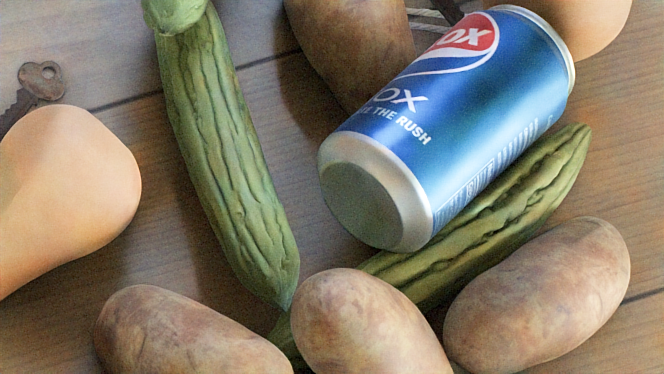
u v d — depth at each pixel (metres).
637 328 0.843
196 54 0.855
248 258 0.803
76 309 0.840
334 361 0.754
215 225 0.831
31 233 0.806
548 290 0.780
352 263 0.852
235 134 0.835
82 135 0.801
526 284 0.782
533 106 0.812
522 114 0.809
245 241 0.807
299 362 0.813
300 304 0.756
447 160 0.787
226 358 0.746
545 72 0.815
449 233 0.824
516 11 0.833
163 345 0.758
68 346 0.833
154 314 0.769
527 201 0.831
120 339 0.776
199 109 0.844
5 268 0.811
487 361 0.786
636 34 0.902
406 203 0.784
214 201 0.826
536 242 0.812
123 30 0.896
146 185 0.865
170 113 0.859
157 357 0.759
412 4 0.905
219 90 0.847
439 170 0.785
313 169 0.870
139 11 0.900
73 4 0.901
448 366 0.791
